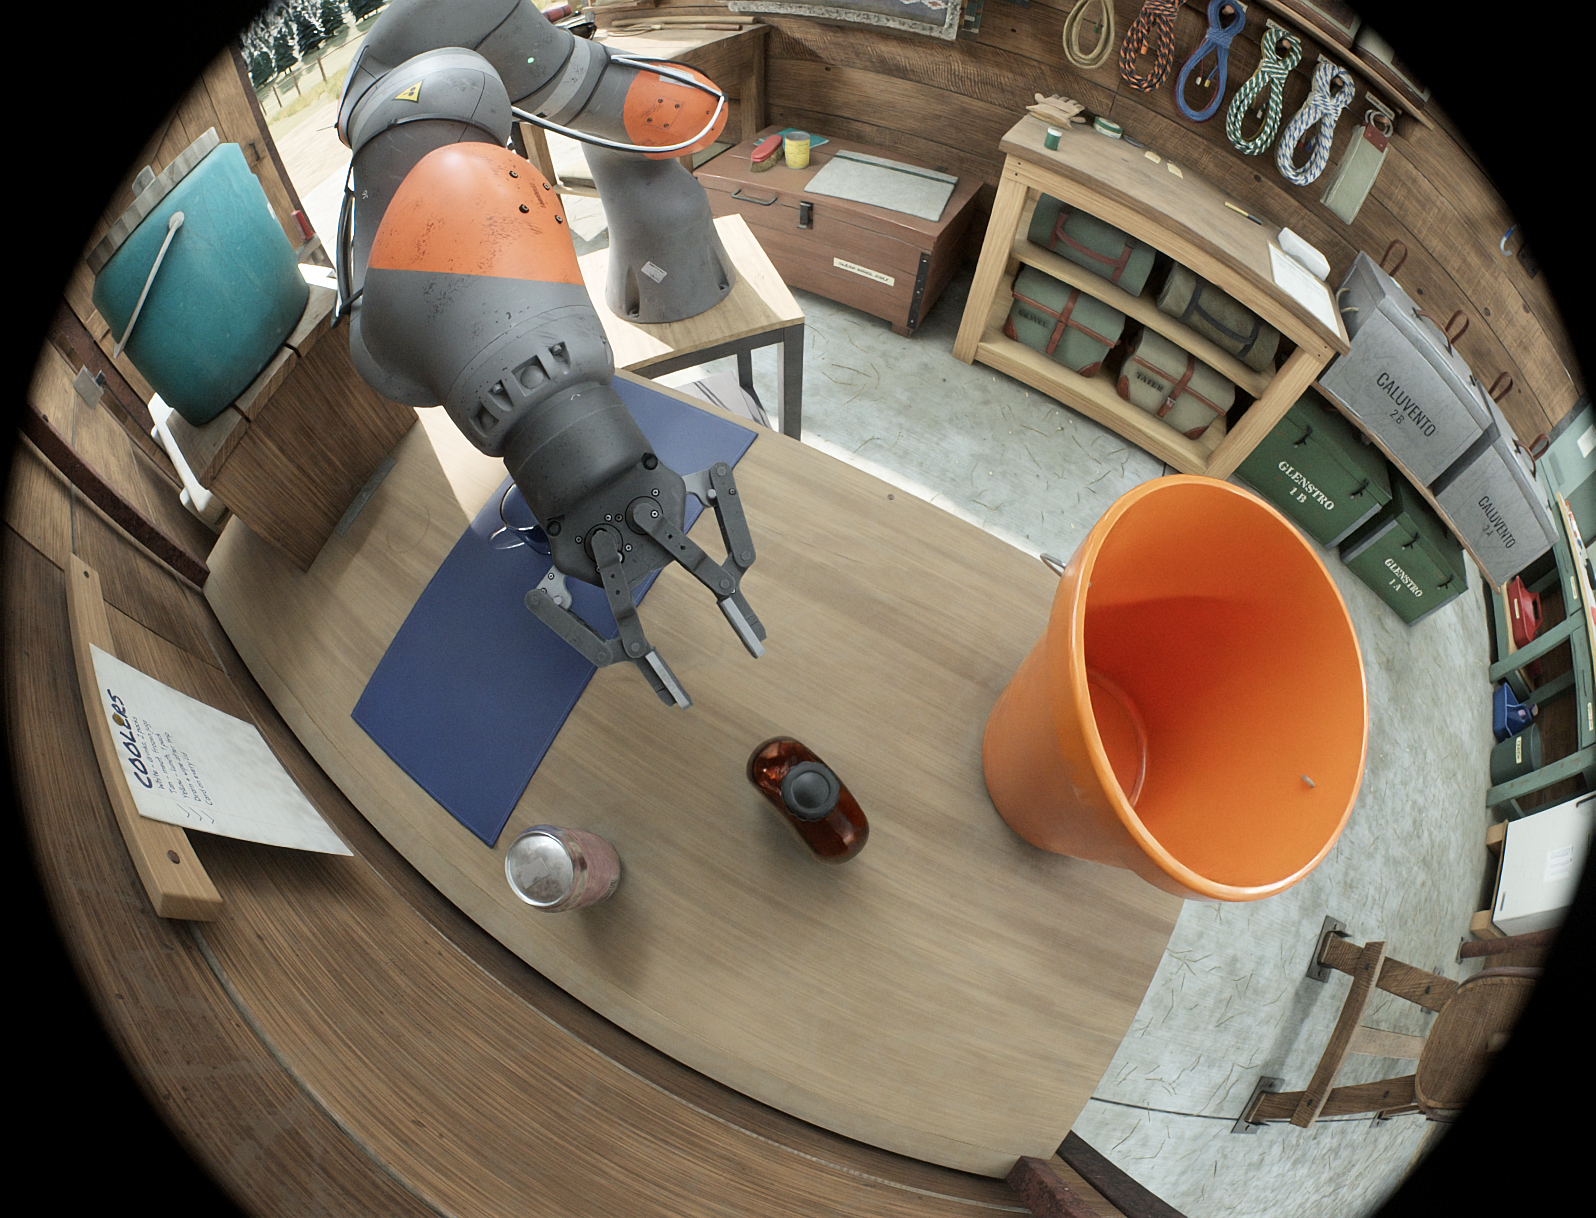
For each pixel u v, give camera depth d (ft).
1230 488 1.062
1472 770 4.225
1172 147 3.633
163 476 2.647
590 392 0.932
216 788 0.792
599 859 1.392
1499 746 4.099
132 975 0.244
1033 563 1.997
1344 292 3.193
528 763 1.686
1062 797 1.101
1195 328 4.202
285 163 11.323
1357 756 0.867
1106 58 2.888
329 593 1.865
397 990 0.905
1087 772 0.881
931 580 1.958
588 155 2.163
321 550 1.932
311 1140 0.326
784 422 3.850
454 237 0.736
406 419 2.101
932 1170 1.286
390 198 0.857
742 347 3.100
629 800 1.676
